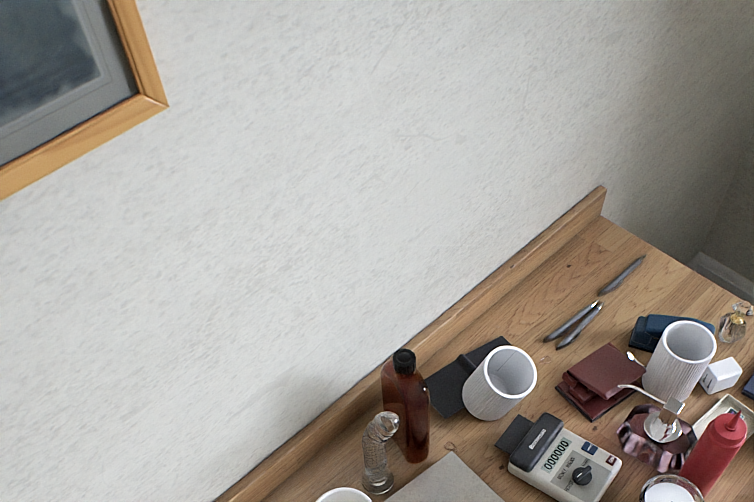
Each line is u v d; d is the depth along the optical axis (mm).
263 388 968
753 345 1278
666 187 1675
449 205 1033
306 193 801
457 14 805
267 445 1064
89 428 774
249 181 729
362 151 827
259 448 1053
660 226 1821
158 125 616
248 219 760
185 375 836
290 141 737
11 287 607
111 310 699
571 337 1265
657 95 1329
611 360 1185
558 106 1090
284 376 987
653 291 1332
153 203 660
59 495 802
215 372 873
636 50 1164
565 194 1296
